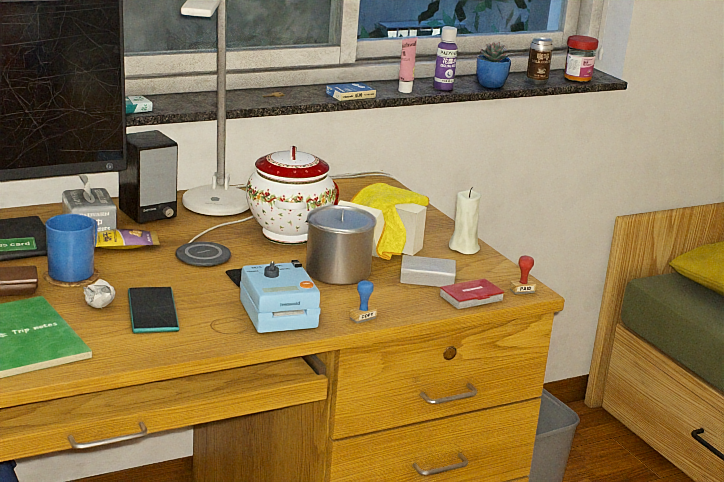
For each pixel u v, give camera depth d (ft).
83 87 6.994
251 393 6.242
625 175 10.004
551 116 9.396
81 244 6.543
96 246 7.022
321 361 6.623
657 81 9.763
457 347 6.793
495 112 9.129
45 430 5.768
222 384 6.386
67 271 6.578
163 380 6.378
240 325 6.322
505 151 9.320
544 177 9.605
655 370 9.805
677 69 9.813
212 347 6.075
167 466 8.969
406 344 6.610
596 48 9.298
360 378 6.553
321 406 6.700
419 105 8.785
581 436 10.229
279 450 7.363
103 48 6.978
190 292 6.645
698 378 9.382
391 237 7.229
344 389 6.531
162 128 7.920
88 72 6.981
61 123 6.998
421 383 6.773
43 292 6.509
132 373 5.795
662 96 9.852
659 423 9.839
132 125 7.710
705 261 9.669
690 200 10.476
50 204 7.686
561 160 9.618
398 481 6.987
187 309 6.449
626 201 10.125
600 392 10.634
